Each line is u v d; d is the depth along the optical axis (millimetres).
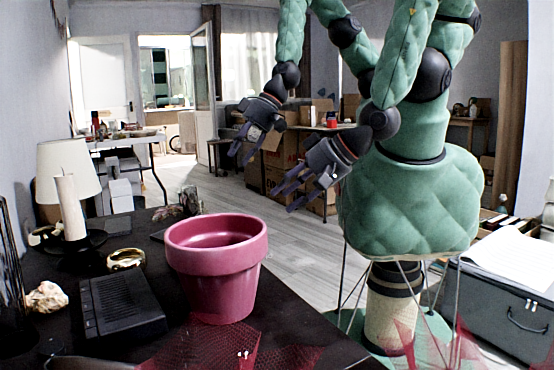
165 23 4811
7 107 927
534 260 1171
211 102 4576
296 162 2847
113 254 610
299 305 480
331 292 1633
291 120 2859
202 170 4884
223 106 5604
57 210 1159
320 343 396
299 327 430
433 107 628
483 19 3520
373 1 4938
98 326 384
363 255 792
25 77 1223
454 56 611
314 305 1532
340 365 357
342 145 600
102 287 477
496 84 3559
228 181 4118
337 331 417
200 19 5052
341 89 6083
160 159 6130
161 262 630
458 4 584
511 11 3199
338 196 933
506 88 2292
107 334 373
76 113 4408
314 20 6037
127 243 723
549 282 1012
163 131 6425
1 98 867
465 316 1224
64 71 3000
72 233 606
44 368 329
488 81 3642
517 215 2218
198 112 5109
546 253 1214
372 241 759
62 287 532
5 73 923
